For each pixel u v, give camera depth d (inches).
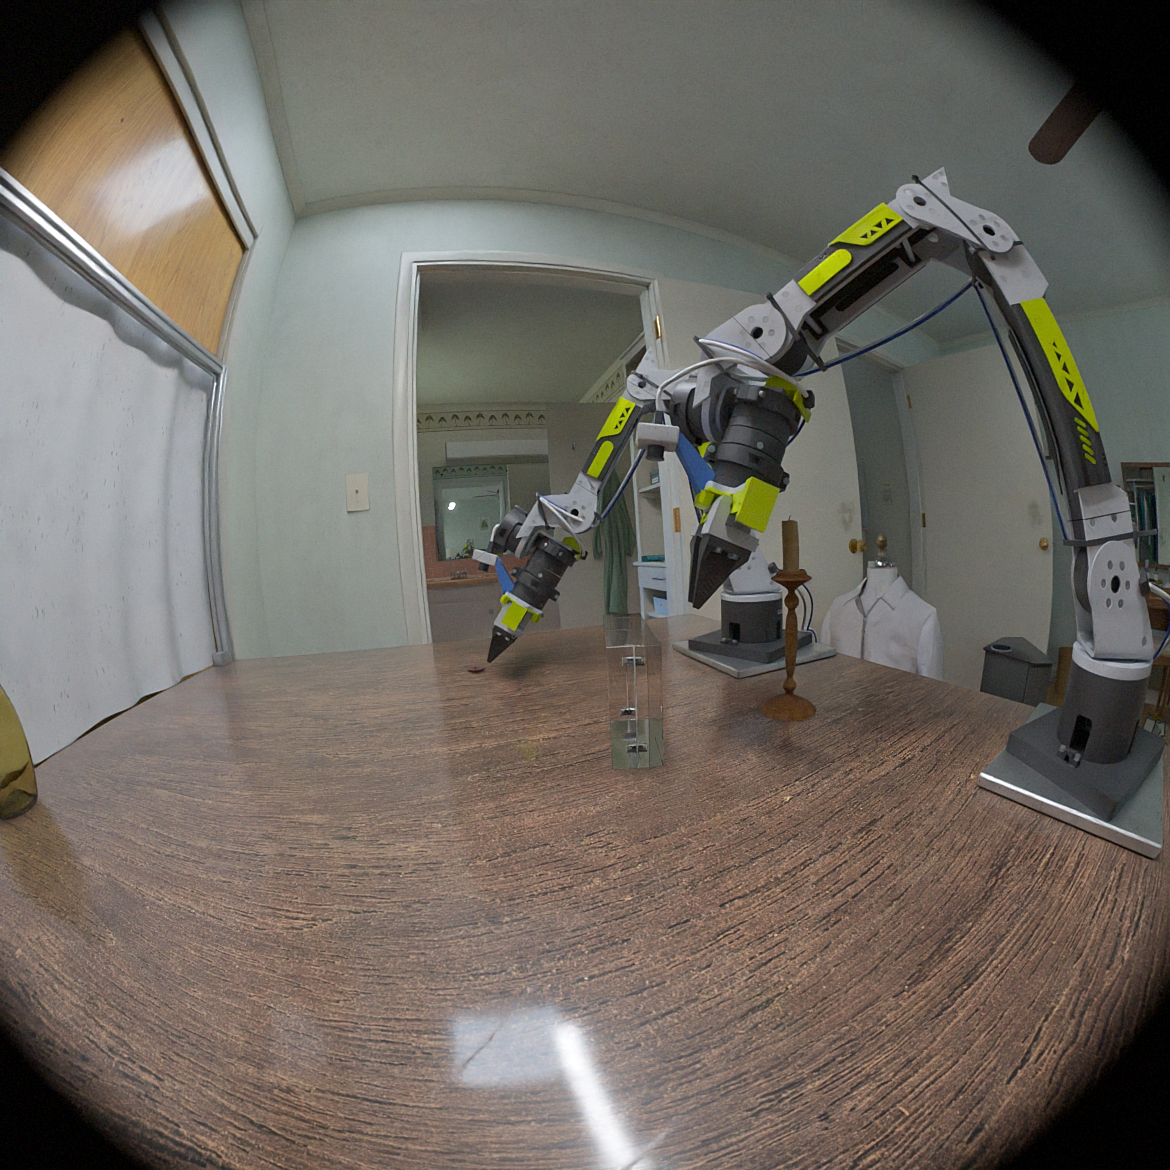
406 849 8.62
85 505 12.40
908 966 3.29
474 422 146.20
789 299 10.39
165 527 21.49
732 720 14.94
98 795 6.72
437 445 143.25
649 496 87.36
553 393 144.15
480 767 12.91
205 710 16.99
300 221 37.87
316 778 11.72
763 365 11.52
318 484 44.52
